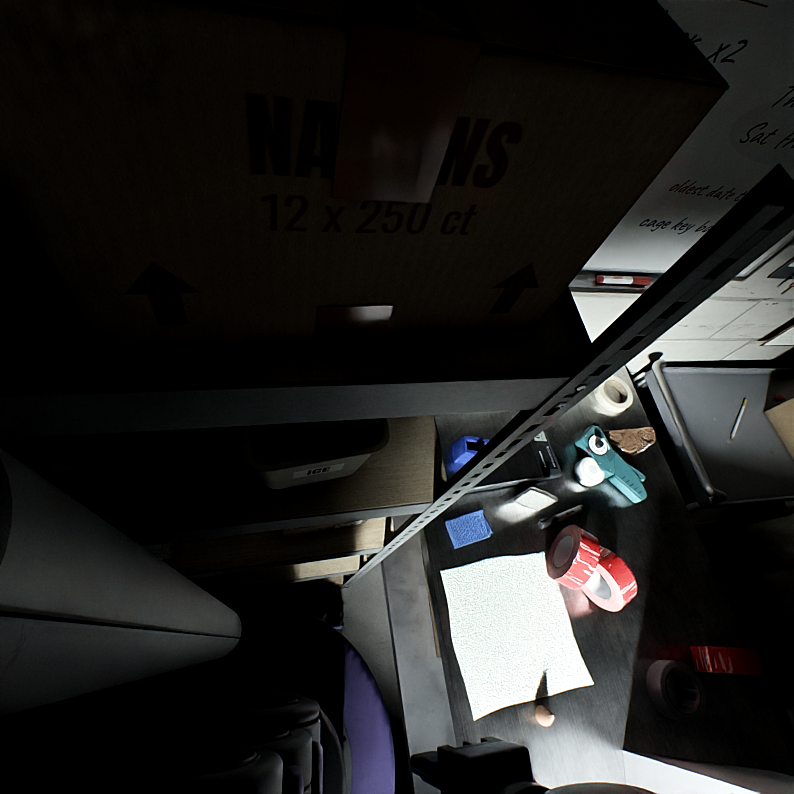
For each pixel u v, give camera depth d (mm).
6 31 134
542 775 883
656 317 301
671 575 1147
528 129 201
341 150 190
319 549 998
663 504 1241
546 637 1004
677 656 1054
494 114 191
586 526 1155
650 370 1496
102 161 173
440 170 210
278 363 310
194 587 250
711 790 739
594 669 997
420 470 720
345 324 300
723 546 2287
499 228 253
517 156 213
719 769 872
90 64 145
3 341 273
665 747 957
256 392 305
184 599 205
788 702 1293
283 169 193
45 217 188
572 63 181
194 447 654
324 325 295
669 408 1349
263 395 310
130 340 268
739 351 1578
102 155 171
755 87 677
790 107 718
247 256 232
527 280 302
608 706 969
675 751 958
